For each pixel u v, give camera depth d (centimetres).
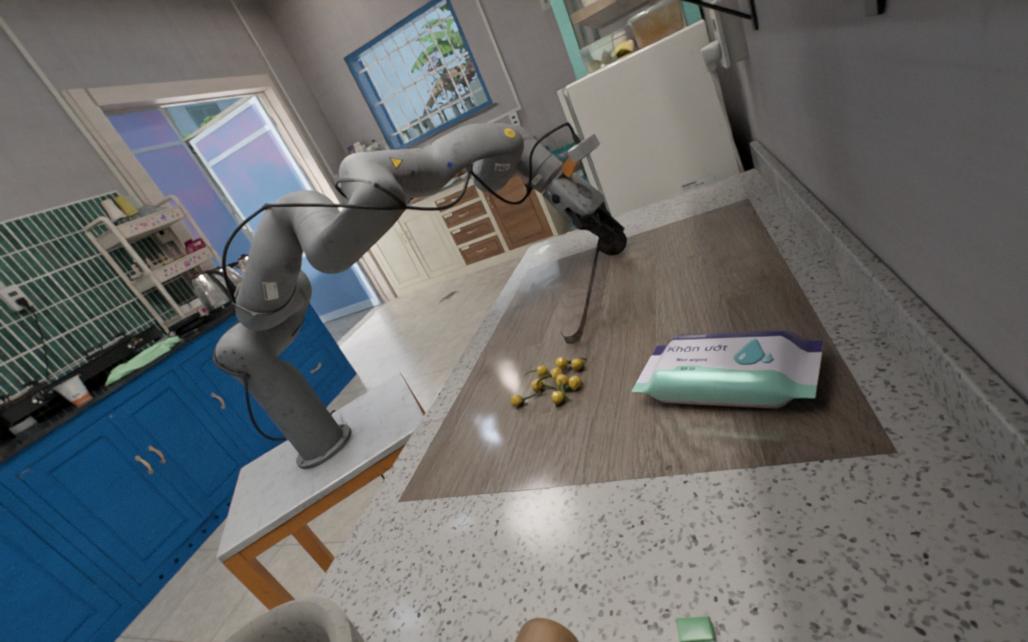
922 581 28.2
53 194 259.2
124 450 209.6
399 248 467.1
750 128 113.1
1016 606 25.5
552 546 41.6
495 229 429.1
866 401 40.8
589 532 41.2
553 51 392.8
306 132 445.3
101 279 268.9
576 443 52.0
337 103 464.7
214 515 237.6
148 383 225.9
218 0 391.9
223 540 85.4
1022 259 25.9
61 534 186.2
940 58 28.4
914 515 31.5
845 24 40.9
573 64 157.1
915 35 30.4
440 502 53.1
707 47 92.1
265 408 91.6
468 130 82.1
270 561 194.9
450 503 52.3
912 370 41.6
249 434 264.1
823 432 39.9
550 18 381.5
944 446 34.6
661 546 37.2
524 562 41.3
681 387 47.9
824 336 50.0
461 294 411.2
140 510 210.1
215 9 386.9
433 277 473.7
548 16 381.2
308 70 455.7
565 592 37.3
